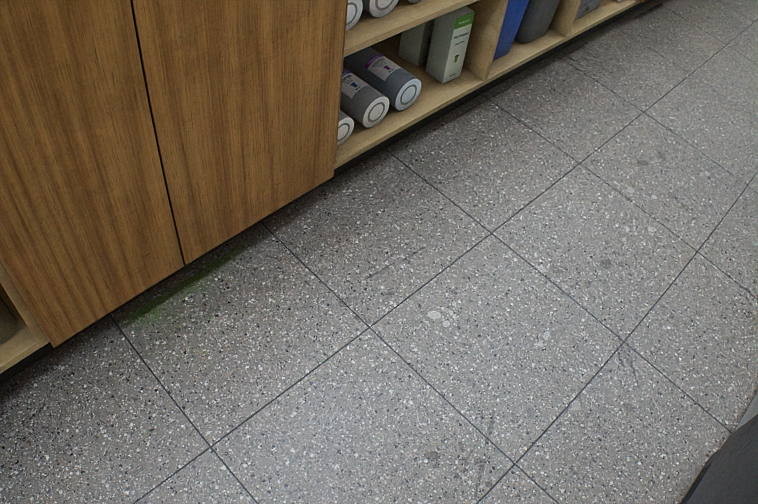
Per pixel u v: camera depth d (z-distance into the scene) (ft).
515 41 5.970
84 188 2.924
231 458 3.527
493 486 3.599
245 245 4.517
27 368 3.687
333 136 4.248
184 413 3.667
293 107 3.740
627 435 3.885
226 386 3.813
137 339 3.934
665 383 4.162
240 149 3.632
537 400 3.991
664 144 5.867
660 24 7.500
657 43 7.154
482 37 5.203
